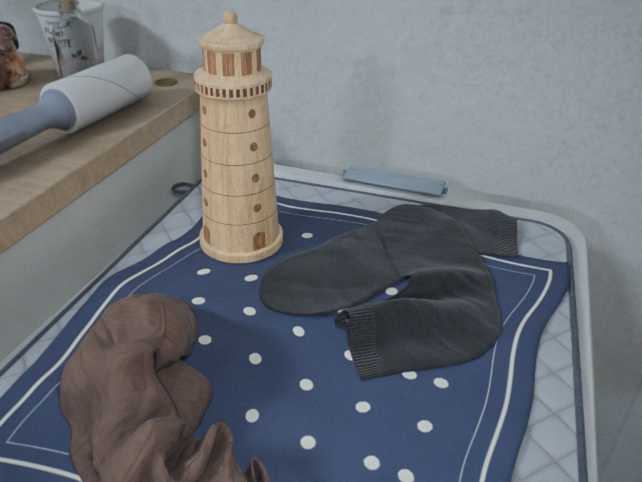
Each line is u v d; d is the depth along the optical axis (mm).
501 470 317
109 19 693
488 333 405
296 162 713
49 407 348
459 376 377
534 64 573
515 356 391
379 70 624
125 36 698
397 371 377
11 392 355
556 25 549
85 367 302
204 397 328
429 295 437
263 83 413
